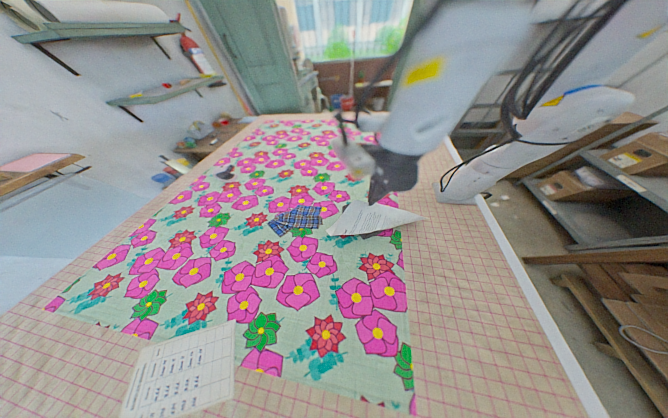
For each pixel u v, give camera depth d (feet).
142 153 2.904
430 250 1.279
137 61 2.688
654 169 2.629
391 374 0.844
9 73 1.750
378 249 1.315
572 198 3.694
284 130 3.082
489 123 5.073
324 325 1.005
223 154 2.628
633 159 2.781
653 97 3.333
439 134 0.467
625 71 3.556
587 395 0.758
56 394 0.893
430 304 1.039
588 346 2.454
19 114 1.828
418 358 0.878
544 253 3.418
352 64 8.576
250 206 1.765
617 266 2.588
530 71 0.655
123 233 1.649
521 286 1.074
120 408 0.839
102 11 1.898
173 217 1.743
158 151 3.130
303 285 1.173
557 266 3.231
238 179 2.122
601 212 3.581
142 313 1.131
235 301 1.136
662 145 2.524
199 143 3.434
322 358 0.905
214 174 1.932
